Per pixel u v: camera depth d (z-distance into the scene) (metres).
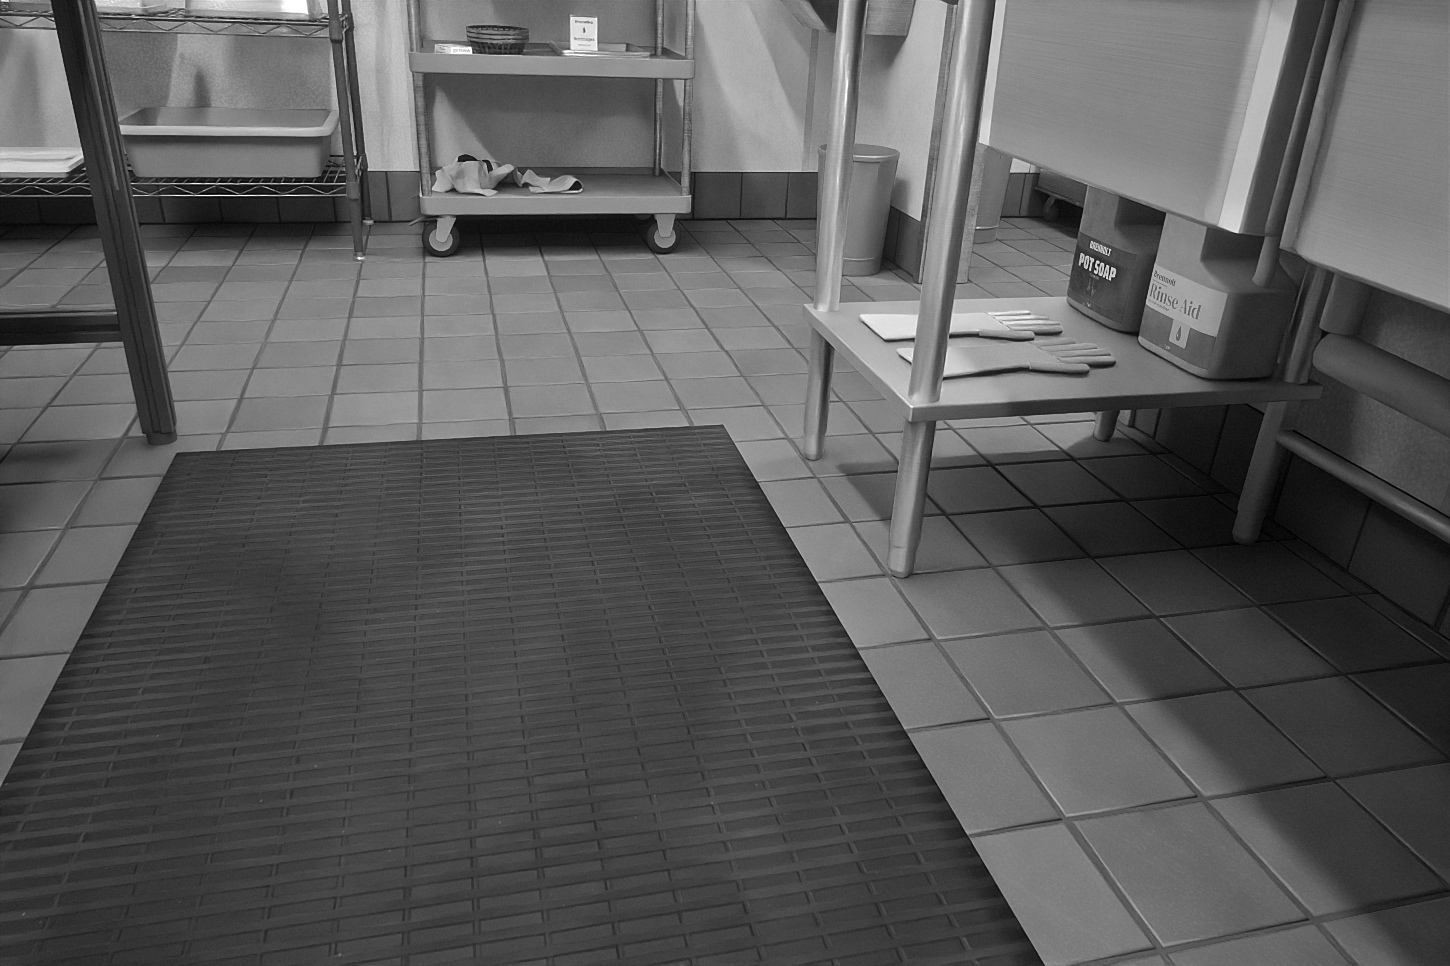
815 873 0.966
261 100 3.003
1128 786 1.105
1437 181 0.634
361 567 1.407
